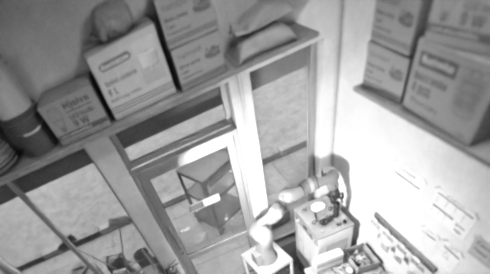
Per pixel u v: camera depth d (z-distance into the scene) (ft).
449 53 3.808
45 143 6.120
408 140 6.230
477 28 3.438
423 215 6.673
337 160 9.181
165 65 5.690
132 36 5.233
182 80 5.852
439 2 3.687
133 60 5.492
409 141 6.215
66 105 5.634
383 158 7.175
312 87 7.940
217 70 5.925
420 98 4.479
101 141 7.157
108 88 5.696
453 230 6.046
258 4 5.652
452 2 3.561
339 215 9.565
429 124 4.500
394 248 8.195
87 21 5.534
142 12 5.651
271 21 5.567
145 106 6.107
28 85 5.990
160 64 5.655
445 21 3.715
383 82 5.080
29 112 5.669
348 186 9.175
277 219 8.911
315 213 9.899
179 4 5.034
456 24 3.617
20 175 7.223
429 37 3.975
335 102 8.063
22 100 5.573
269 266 9.883
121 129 7.081
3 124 5.665
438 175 5.865
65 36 5.603
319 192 10.364
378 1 4.568
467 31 3.542
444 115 4.202
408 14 4.154
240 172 8.935
